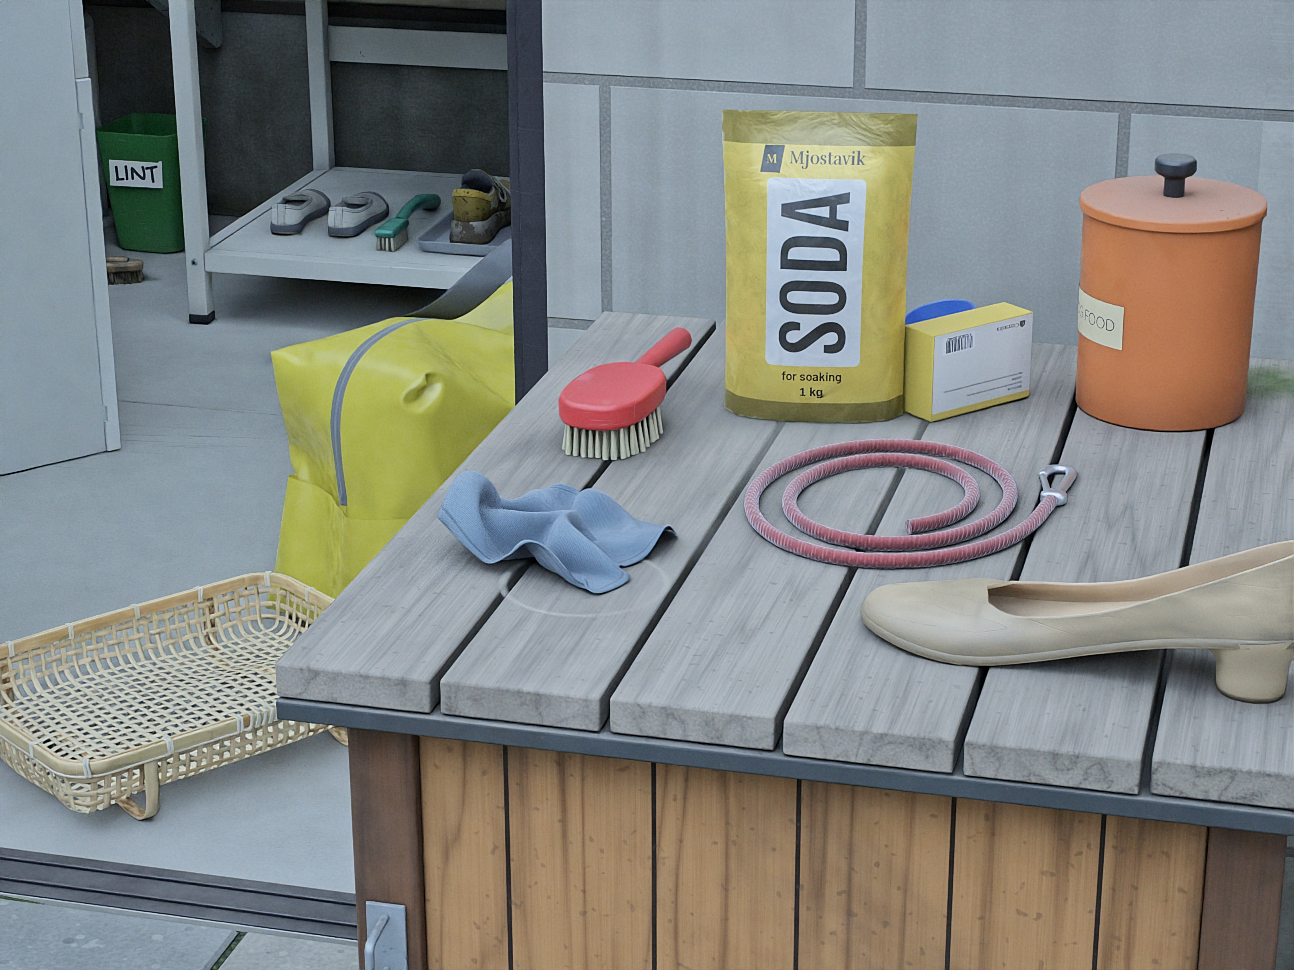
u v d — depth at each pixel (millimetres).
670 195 2094
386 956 1556
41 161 3439
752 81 2045
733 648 1480
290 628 2988
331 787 2700
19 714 2788
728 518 1662
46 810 2657
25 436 3538
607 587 1556
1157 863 1421
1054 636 1438
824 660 1464
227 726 2639
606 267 2129
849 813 1458
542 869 1521
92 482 3515
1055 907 1446
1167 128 1977
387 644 1486
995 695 1422
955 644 1454
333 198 4425
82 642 2877
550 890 1524
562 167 2109
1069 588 1487
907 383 1833
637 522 1642
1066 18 1968
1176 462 1752
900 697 1420
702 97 2059
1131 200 1797
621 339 2004
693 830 1487
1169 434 1803
